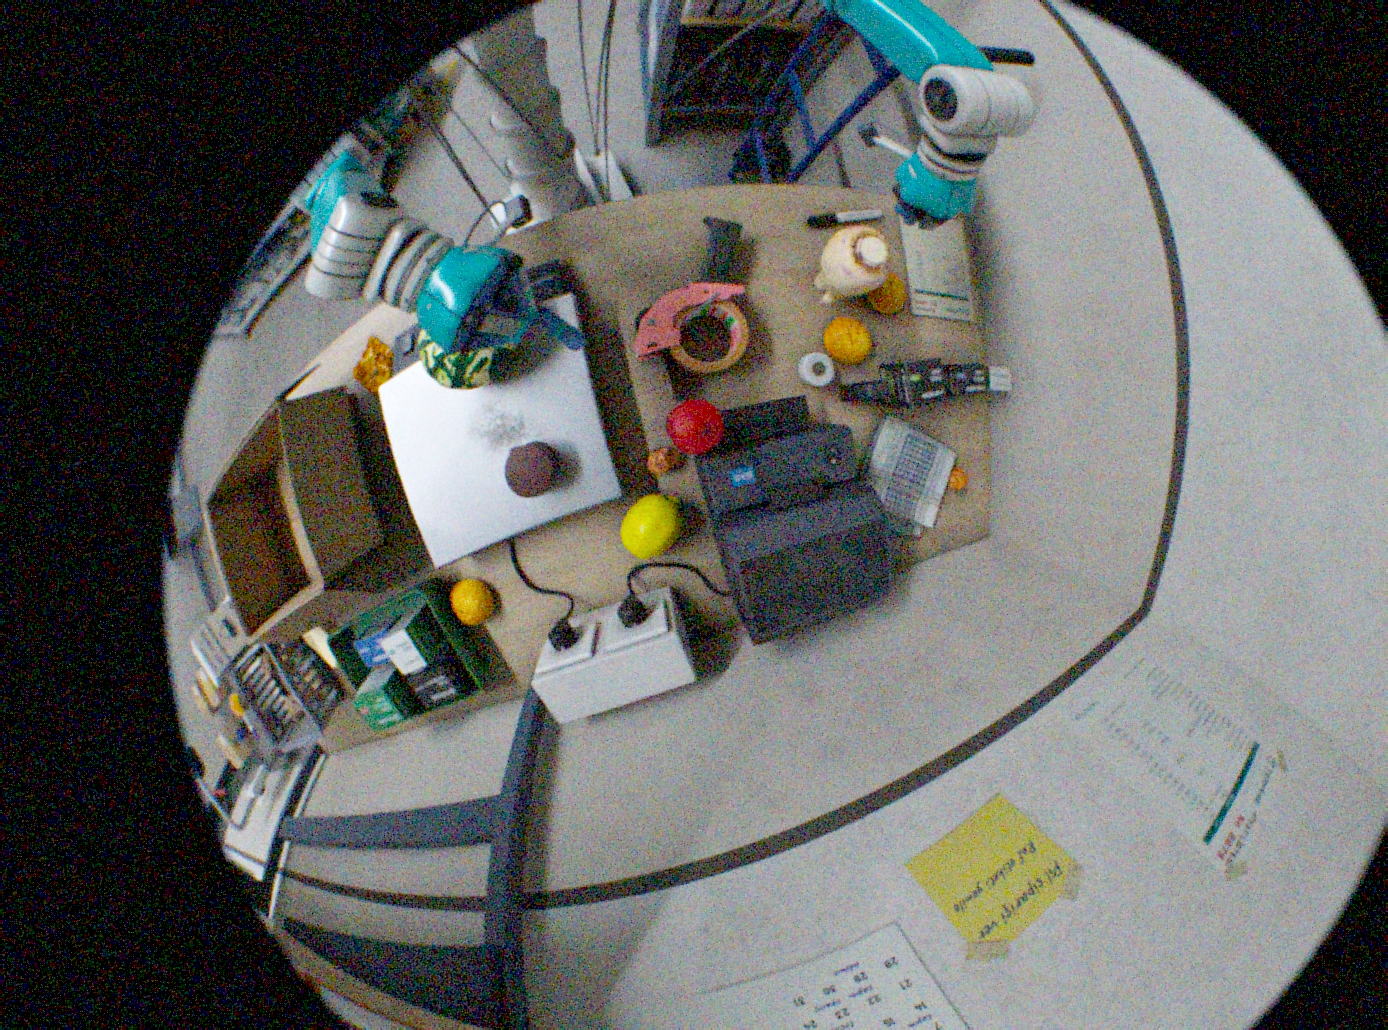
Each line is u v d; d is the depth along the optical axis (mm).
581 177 551
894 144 195
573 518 472
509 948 160
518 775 340
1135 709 329
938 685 453
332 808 243
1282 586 218
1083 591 552
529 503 388
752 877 278
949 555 745
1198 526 344
